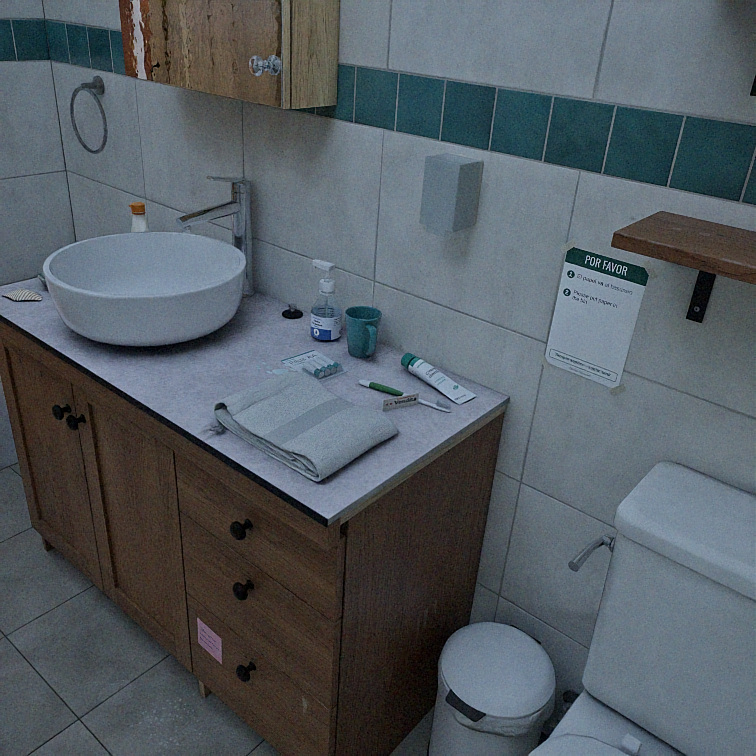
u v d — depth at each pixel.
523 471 1.406
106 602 1.869
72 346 1.434
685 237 0.950
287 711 1.352
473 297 1.347
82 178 2.109
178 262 1.677
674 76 1.004
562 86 1.109
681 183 1.043
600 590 1.379
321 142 1.464
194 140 1.722
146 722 1.577
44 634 1.768
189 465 1.287
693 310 1.086
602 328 1.197
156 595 1.592
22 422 1.776
